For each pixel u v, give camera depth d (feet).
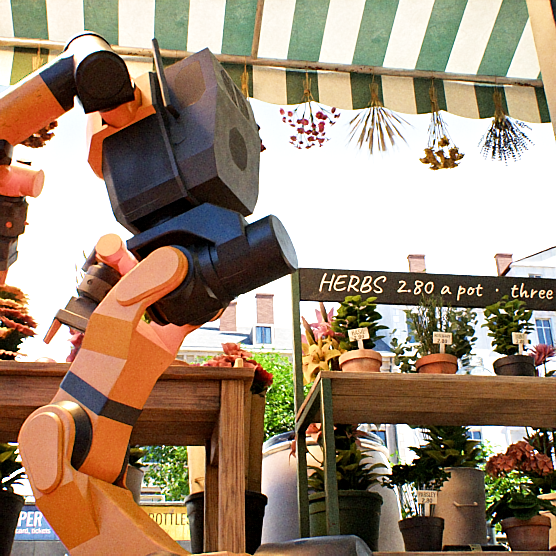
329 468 6.395
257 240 4.880
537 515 6.844
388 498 9.033
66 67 5.096
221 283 4.962
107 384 4.913
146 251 5.364
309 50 10.211
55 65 5.113
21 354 8.055
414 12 9.915
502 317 7.810
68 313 6.535
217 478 7.264
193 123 5.265
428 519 6.649
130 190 5.229
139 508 4.828
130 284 4.982
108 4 9.594
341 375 6.761
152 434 7.238
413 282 8.593
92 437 4.799
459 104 10.484
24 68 9.767
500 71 10.602
